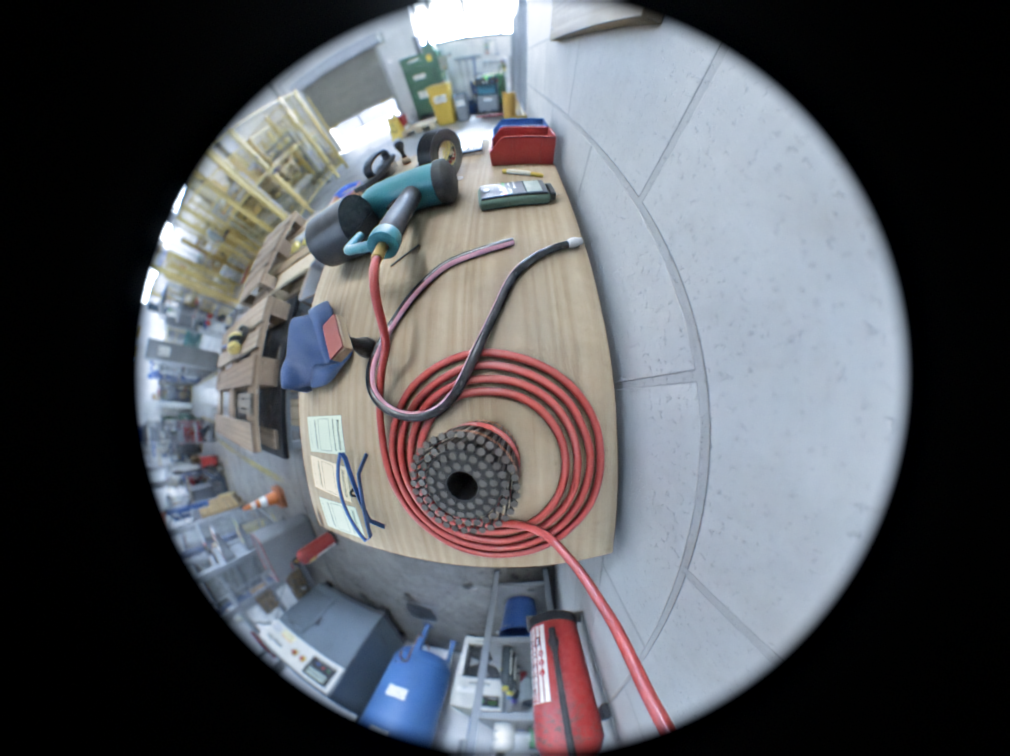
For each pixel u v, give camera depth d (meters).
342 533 0.191
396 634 0.638
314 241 0.161
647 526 0.159
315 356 0.188
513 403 0.226
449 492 0.129
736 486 0.068
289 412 0.531
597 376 0.231
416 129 1.679
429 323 0.239
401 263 0.254
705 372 0.105
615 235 0.196
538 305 0.243
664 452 0.152
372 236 0.141
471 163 0.299
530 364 0.224
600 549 0.198
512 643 0.390
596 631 0.198
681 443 0.130
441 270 0.242
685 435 0.126
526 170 0.291
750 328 0.065
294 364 0.181
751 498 0.055
